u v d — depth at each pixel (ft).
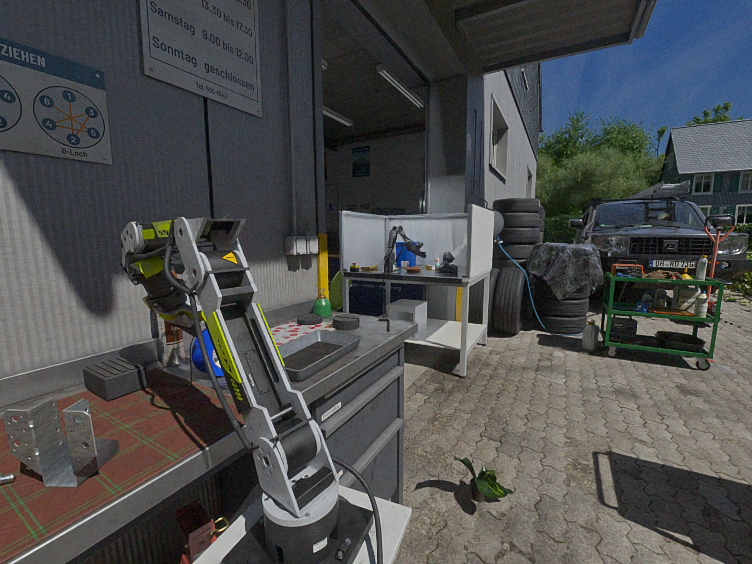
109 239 2.686
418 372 9.448
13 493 1.371
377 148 25.244
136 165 2.820
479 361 10.231
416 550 4.042
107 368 2.310
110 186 2.663
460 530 4.316
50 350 2.398
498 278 12.490
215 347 1.431
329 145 26.223
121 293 2.786
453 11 9.767
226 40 3.440
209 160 3.430
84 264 2.549
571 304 12.686
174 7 2.957
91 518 1.274
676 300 10.010
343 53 13.852
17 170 2.179
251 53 3.723
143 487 1.444
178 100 3.087
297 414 1.430
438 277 8.844
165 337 2.770
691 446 5.921
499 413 7.216
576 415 7.074
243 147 3.758
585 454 5.797
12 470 1.511
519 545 4.080
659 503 4.661
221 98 3.445
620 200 21.476
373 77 16.025
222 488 3.503
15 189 2.176
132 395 2.278
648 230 15.597
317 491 1.296
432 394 8.128
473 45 11.898
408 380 8.928
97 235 2.610
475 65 12.331
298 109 4.476
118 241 2.745
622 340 10.737
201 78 3.239
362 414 3.424
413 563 3.874
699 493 4.814
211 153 3.424
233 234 1.565
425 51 9.929
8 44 2.072
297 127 4.478
